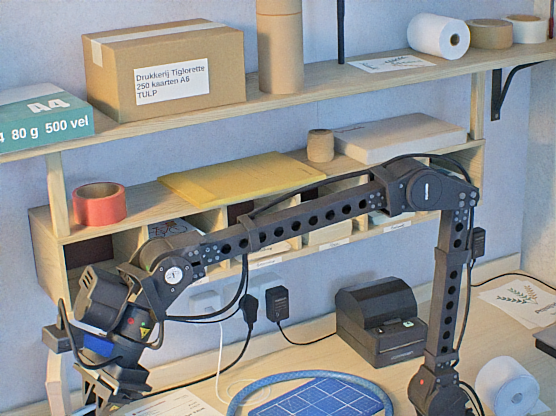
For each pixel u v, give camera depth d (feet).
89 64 5.260
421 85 6.792
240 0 5.832
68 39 5.327
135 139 5.741
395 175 4.511
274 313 6.385
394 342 6.390
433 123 6.512
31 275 5.637
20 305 5.654
